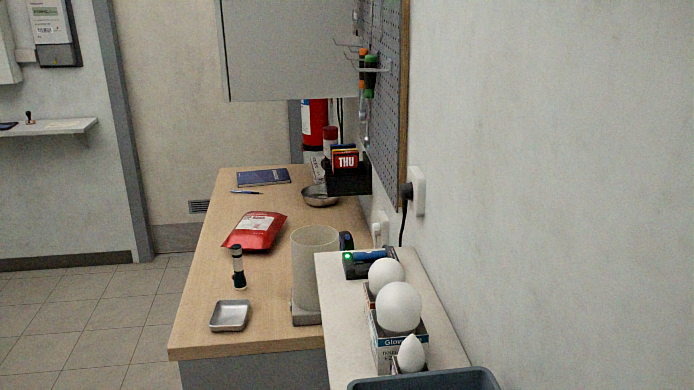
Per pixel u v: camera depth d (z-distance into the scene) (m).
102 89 3.031
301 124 3.231
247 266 1.597
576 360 0.502
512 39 0.599
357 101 1.932
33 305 3.014
